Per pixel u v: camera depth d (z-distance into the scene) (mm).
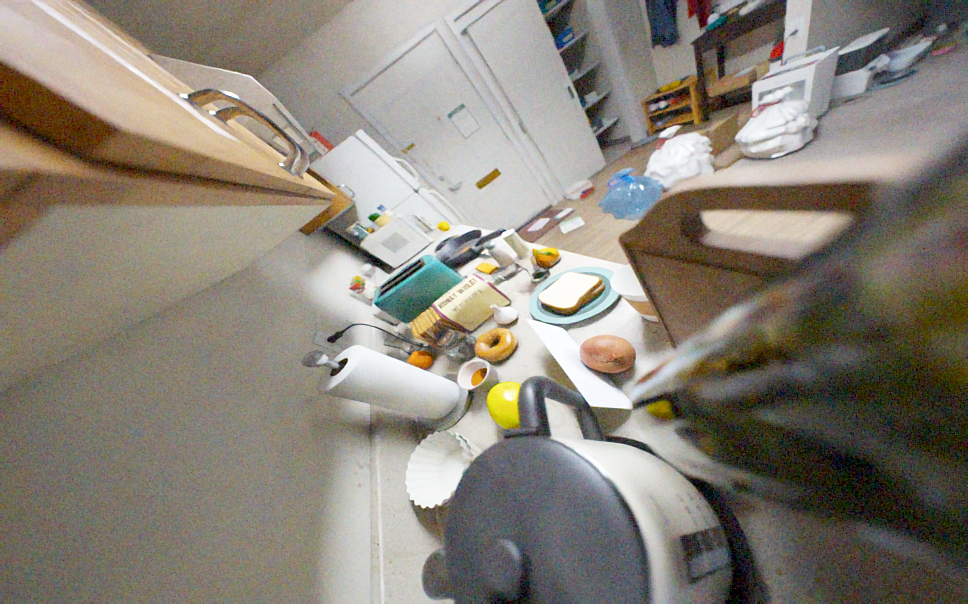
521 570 113
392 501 349
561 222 2759
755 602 198
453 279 724
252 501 267
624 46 2538
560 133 2792
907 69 1609
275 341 495
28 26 127
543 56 2366
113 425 248
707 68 2454
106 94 106
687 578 133
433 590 229
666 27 2305
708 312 185
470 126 2425
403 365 448
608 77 2867
